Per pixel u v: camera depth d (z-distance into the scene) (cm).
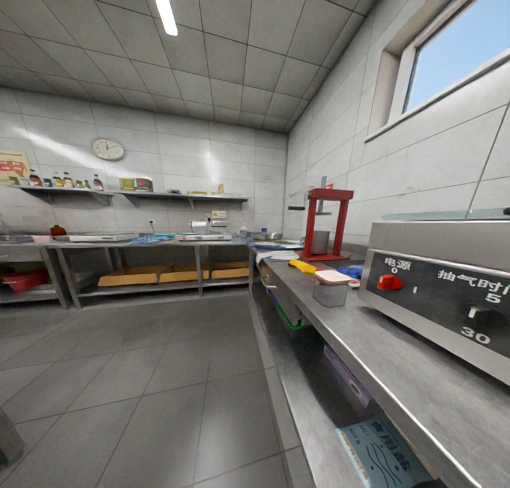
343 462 40.0
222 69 114.7
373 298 30.1
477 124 48.5
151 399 65.5
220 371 78.2
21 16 86.4
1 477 45.1
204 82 125.5
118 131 156.3
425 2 60.3
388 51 77.4
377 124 86.4
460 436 12.9
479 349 17.4
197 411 61.5
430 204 60.3
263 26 89.4
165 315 124.7
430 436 13.0
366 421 47.3
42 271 150.1
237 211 205.1
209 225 145.9
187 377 75.0
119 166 163.9
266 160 196.6
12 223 156.0
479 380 17.7
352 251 96.2
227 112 159.2
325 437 44.7
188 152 174.9
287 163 200.9
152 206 180.7
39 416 59.3
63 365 80.4
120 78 123.0
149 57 107.0
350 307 33.0
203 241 147.4
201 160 179.9
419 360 20.2
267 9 82.3
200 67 113.5
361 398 53.2
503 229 15.6
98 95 139.8
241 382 72.9
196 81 124.7
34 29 92.2
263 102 145.4
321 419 48.8
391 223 26.3
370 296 30.7
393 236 26.1
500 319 15.6
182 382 72.6
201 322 116.6
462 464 11.4
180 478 45.4
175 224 191.6
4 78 124.3
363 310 31.9
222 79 122.7
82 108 146.0
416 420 14.0
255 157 192.7
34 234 160.4
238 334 104.5
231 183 194.2
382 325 27.2
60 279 125.3
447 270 19.7
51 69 116.4
